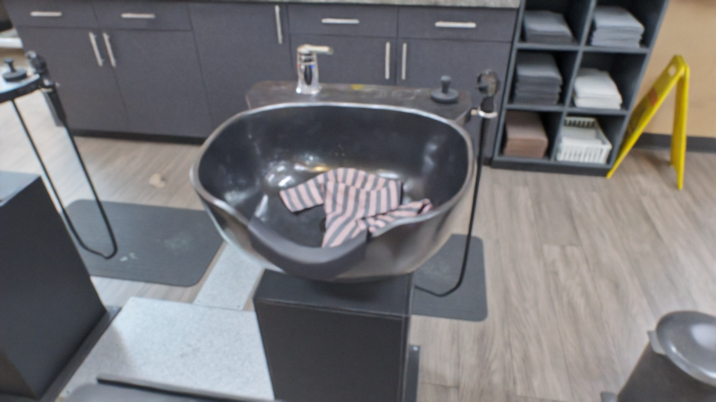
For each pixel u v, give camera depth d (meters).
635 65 2.193
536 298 1.829
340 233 1.001
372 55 2.278
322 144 1.135
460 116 1.029
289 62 2.370
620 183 2.456
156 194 2.443
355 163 1.141
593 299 1.820
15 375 1.420
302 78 1.116
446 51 2.208
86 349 1.654
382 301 0.996
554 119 2.452
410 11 2.130
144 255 2.056
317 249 0.790
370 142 1.115
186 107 2.625
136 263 2.016
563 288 1.869
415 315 1.772
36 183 1.415
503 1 2.014
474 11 2.085
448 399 1.495
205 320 1.764
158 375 1.577
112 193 2.457
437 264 1.983
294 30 2.270
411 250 0.792
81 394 0.559
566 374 1.559
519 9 2.059
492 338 1.682
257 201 1.075
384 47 2.246
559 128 2.350
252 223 0.767
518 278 1.918
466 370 1.579
